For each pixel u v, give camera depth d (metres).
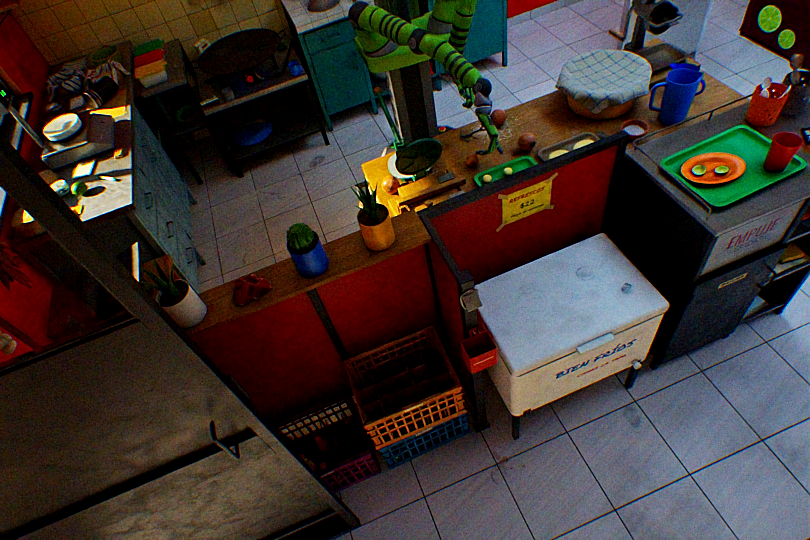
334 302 1.896
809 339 2.327
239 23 3.712
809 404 2.156
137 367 1.012
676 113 2.052
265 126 3.844
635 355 2.027
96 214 2.333
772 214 1.705
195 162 4.031
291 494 1.708
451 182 1.952
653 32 2.259
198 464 1.322
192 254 2.942
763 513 1.944
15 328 0.851
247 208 3.571
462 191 1.946
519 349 1.791
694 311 1.992
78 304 2.265
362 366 2.276
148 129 3.192
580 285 1.912
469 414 2.377
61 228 0.728
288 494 1.699
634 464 2.125
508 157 2.155
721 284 1.896
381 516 2.168
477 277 2.107
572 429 2.258
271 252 3.260
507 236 1.985
